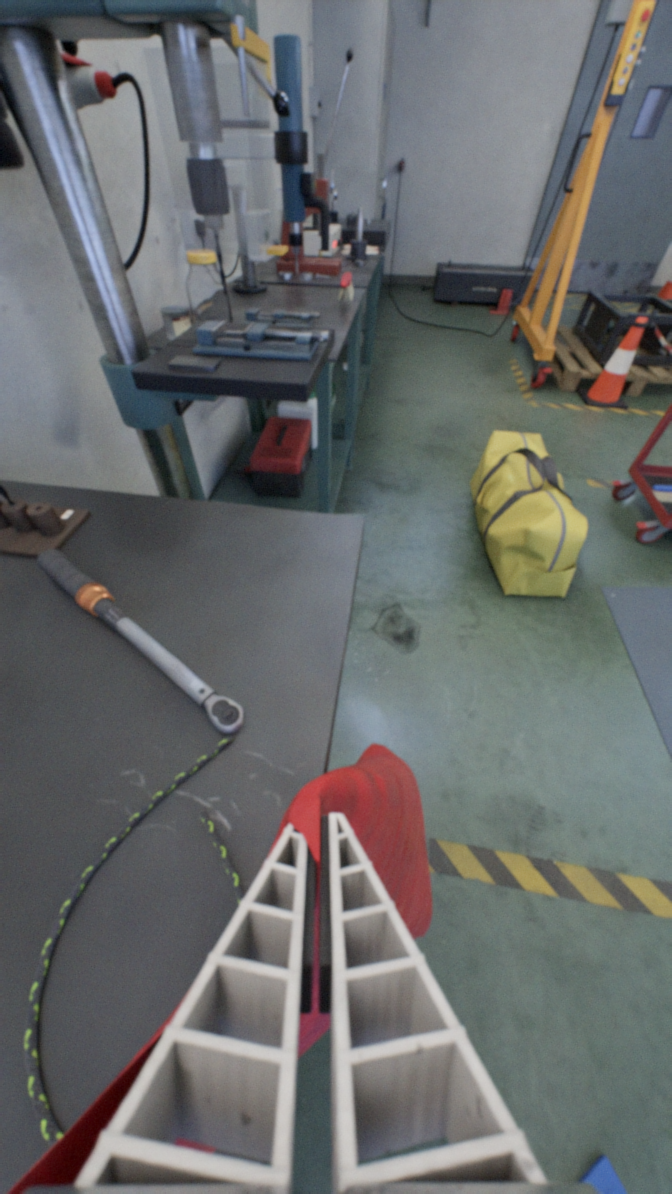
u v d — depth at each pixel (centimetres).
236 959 5.7
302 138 105.3
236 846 27.2
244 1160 18.7
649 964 85.3
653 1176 67.5
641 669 133.7
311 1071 74.9
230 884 25.7
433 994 5.3
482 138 426.9
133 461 119.7
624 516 191.5
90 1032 21.4
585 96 392.4
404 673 132.5
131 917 24.6
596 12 361.5
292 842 8.3
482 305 458.5
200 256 101.7
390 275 497.3
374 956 6.6
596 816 104.3
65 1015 21.8
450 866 96.6
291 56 95.5
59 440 91.8
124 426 113.7
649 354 313.8
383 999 5.6
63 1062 20.7
